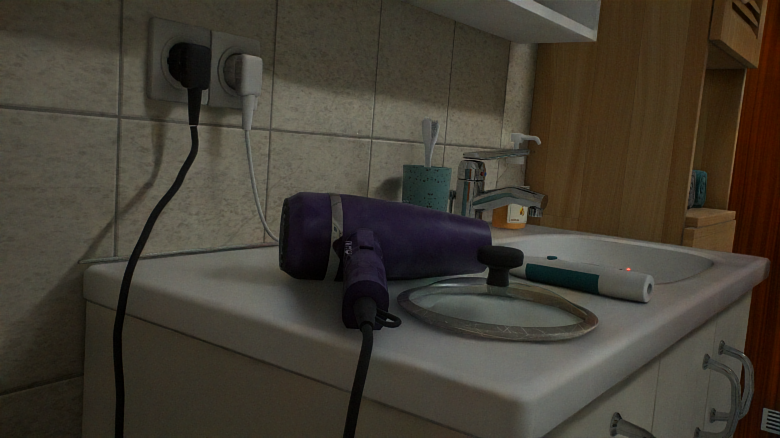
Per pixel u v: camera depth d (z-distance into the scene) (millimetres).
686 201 1230
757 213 2448
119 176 679
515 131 1356
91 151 653
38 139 612
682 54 1219
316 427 492
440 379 419
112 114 665
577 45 1328
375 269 521
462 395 409
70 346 662
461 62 1162
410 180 992
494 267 559
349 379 461
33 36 598
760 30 1452
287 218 627
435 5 1016
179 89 711
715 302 782
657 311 641
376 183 1015
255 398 528
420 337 492
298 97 863
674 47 1226
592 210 1325
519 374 427
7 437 626
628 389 617
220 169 778
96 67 647
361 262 533
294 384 503
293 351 491
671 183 1239
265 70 813
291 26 838
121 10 659
